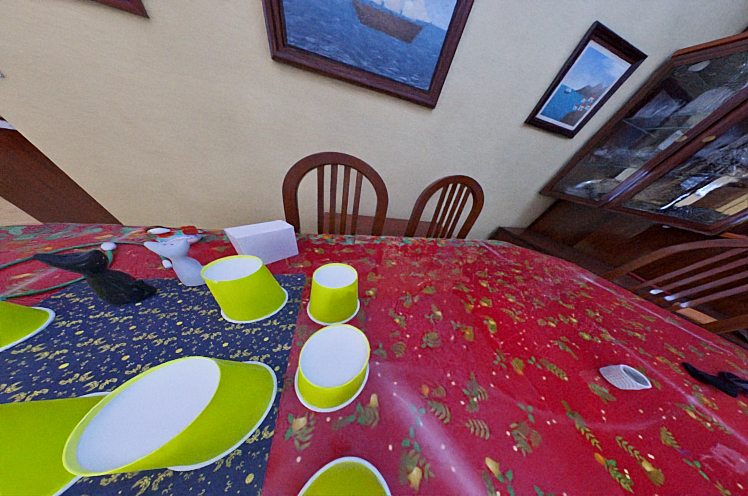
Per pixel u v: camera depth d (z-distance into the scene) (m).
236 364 0.146
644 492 0.169
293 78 0.733
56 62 0.607
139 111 0.728
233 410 0.126
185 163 0.893
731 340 0.710
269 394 0.175
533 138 1.110
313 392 0.137
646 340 0.360
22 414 0.109
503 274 0.499
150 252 0.332
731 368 0.334
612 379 0.258
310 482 0.139
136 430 0.096
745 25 0.860
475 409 0.204
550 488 0.161
